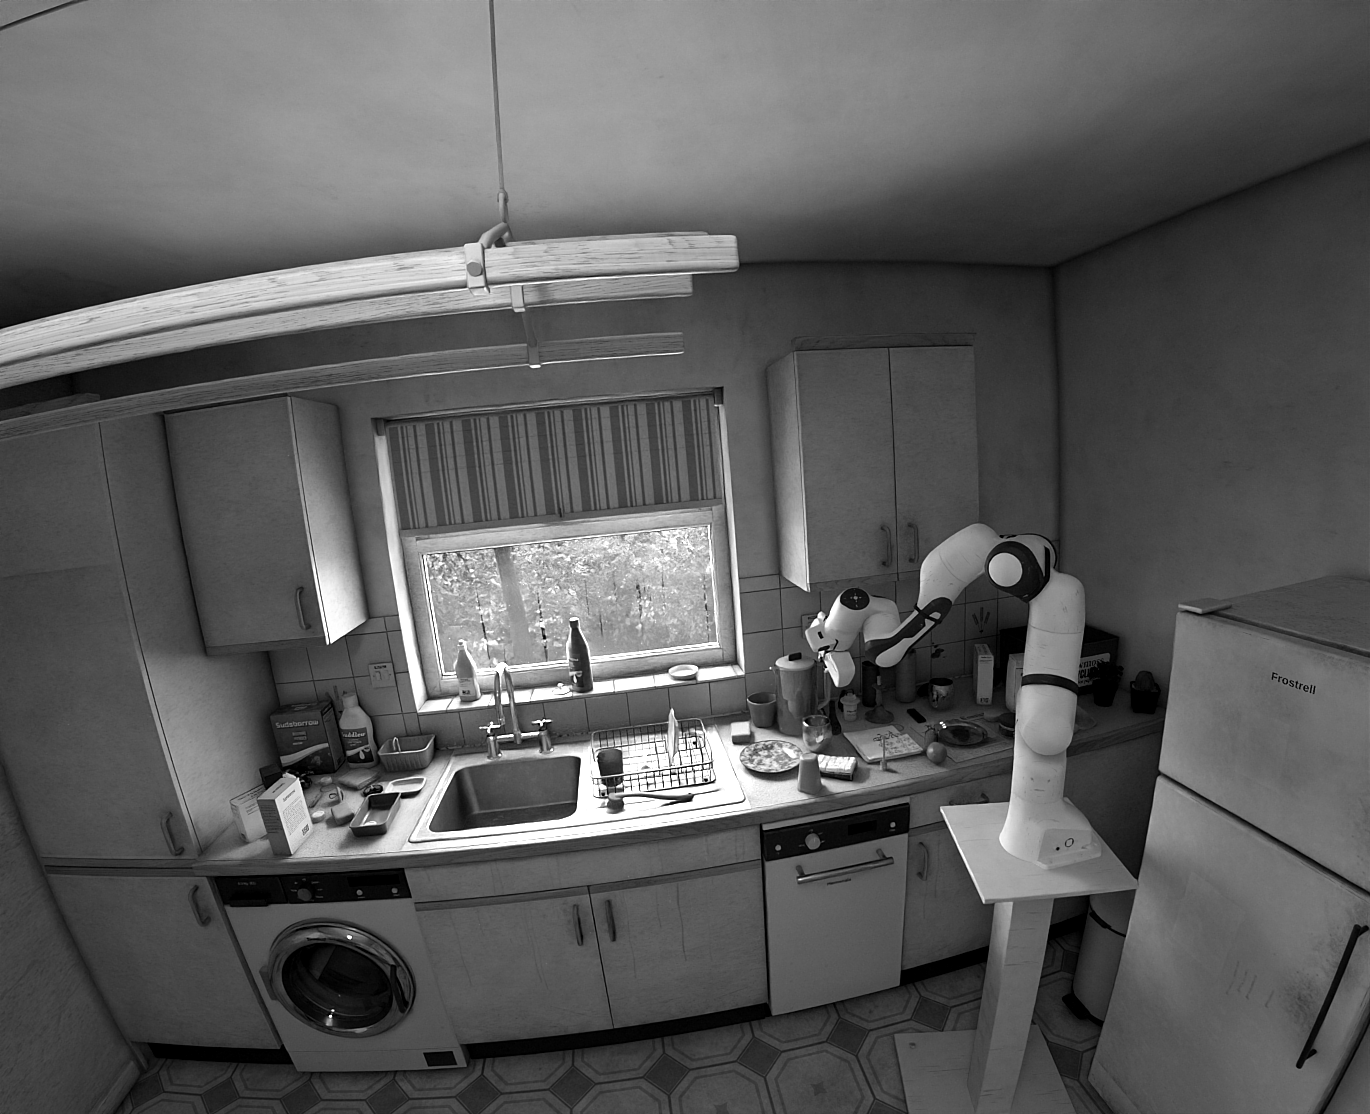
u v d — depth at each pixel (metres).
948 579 1.232
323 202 1.123
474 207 1.274
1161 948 1.096
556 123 0.975
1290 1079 0.739
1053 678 1.065
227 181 0.954
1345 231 1.010
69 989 1.267
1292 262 1.158
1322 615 0.913
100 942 1.345
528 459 1.925
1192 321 1.487
